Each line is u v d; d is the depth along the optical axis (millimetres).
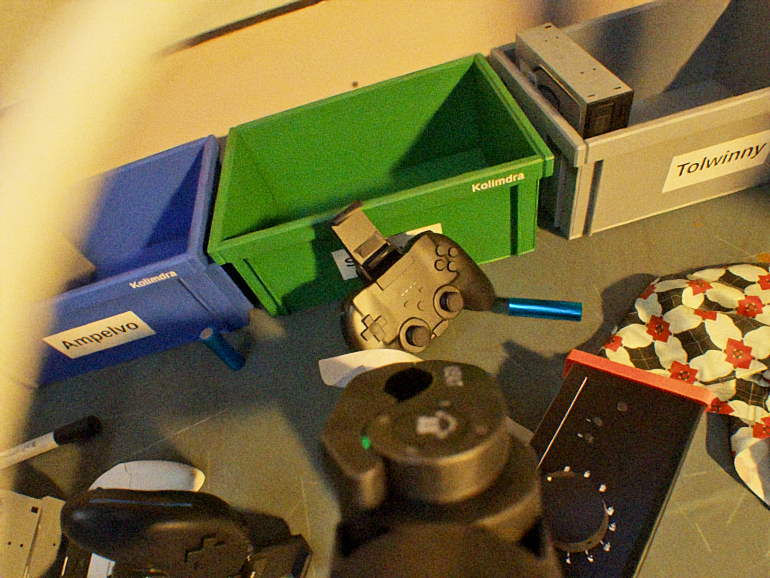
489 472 126
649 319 373
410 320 371
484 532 104
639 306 382
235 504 379
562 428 314
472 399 156
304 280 458
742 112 365
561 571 254
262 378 454
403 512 118
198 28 470
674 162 408
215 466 406
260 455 402
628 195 432
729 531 286
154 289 431
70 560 340
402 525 113
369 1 518
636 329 377
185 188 577
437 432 134
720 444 320
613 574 242
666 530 296
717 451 318
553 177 458
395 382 199
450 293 375
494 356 409
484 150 577
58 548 373
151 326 472
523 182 384
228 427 428
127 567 241
